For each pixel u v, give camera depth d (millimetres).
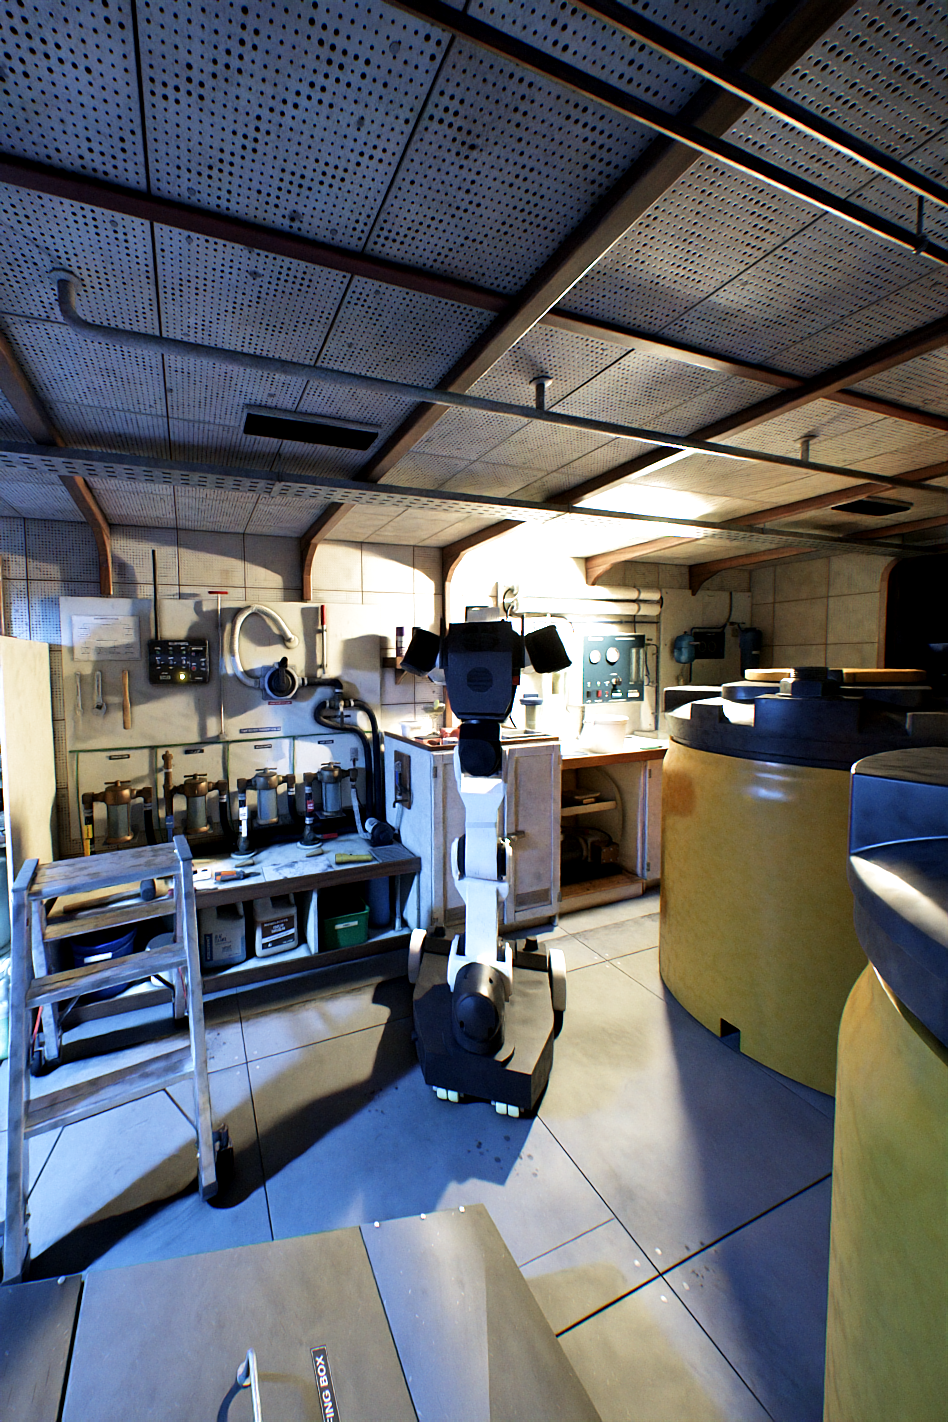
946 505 2076
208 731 2325
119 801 2078
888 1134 433
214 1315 734
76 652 2122
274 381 1086
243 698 2372
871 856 513
